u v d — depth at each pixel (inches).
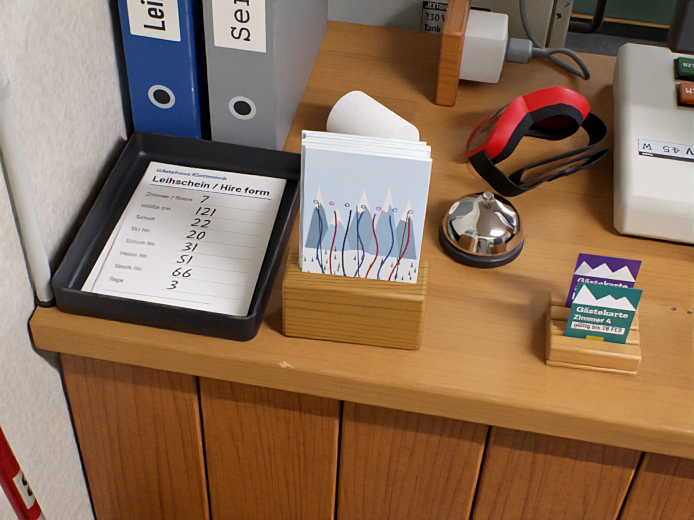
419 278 35.74
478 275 39.88
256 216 41.46
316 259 35.35
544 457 39.47
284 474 43.41
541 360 36.90
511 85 49.20
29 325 38.01
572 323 36.06
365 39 51.65
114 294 38.11
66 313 37.74
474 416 36.35
